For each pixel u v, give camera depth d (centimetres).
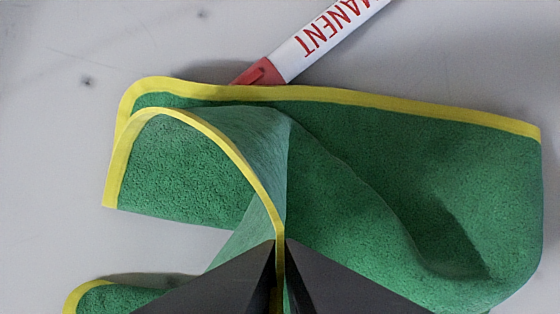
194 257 27.8
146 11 27.4
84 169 27.5
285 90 26.4
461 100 28.2
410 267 24.9
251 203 25.3
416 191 27.9
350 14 26.4
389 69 28.0
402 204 27.9
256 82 26.1
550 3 28.3
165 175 25.8
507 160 27.3
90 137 27.4
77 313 26.2
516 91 28.3
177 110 19.9
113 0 27.3
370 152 27.9
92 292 26.6
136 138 24.3
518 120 27.6
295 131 26.6
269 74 26.1
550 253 28.7
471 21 28.1
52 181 27.4
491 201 27.0
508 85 28.3
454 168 27.7
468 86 28.2
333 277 11.3
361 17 26.6
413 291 24.9
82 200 27.5
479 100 28.3
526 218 26.5
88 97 27.4
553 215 28.6
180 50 27.5
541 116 28.4
